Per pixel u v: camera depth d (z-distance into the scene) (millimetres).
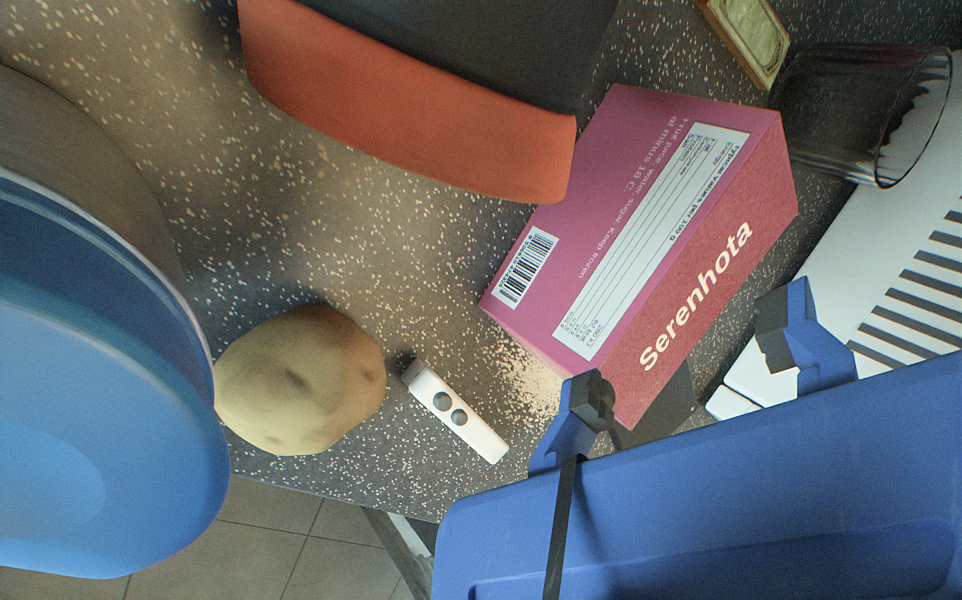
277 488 1185
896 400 101
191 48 187
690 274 243
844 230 431
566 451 183
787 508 110
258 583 1324
